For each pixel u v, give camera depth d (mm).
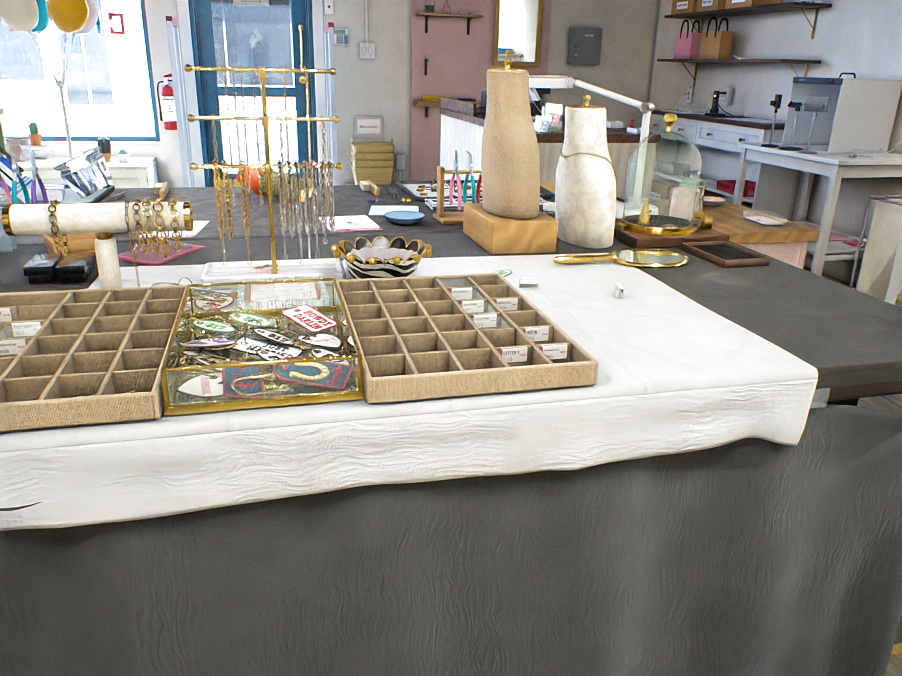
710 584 941
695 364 837
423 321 880
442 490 781
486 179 1333
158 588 732
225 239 1371
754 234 1725
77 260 1093
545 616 877
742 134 4916
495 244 1287
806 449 890
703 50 5492
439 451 742
